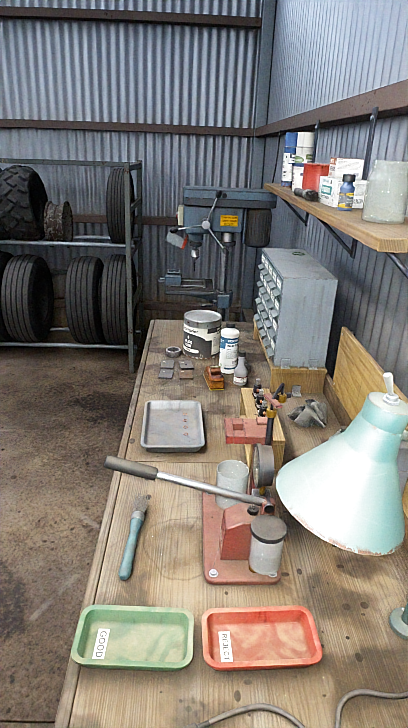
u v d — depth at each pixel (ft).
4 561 6.961
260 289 6.518
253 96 13.285
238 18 12.173
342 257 6.402
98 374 12.822
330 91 7.089
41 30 12.417
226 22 12.204
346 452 1.502
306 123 7.167
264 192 8.721
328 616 2.962
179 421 5.009
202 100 13.276
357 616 2.967
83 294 12.362
